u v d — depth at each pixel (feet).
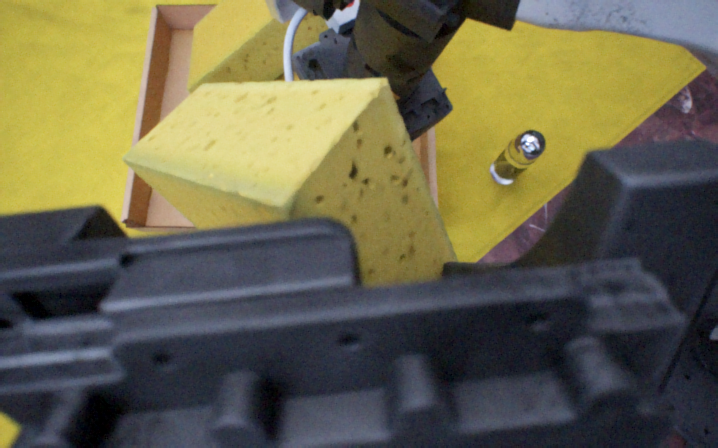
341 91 0.400
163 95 1.820
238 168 0.386
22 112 1.804
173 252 0.165
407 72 0.772
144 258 0.166
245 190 0.354
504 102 1.835
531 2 0.480
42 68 1.860
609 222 0.190
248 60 1.335
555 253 0.244
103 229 0.203
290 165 0.350
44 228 0.188
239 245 0.164
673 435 1.501
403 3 0.525
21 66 1.862
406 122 1.013
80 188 1.718
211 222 0.542
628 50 1.908
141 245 0.165
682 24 0.448
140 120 1.636
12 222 0.195
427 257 0.523
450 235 1.680
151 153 0.506
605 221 0.192
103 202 1.704
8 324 0.184
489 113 1.820
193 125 0.509
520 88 1.853
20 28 1.912
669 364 1.481
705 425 1.401
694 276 0.213
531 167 1.758
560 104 1.834
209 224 0.560
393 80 0.811
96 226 0.198
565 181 1.743
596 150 0.196
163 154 0.487
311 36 1.283
